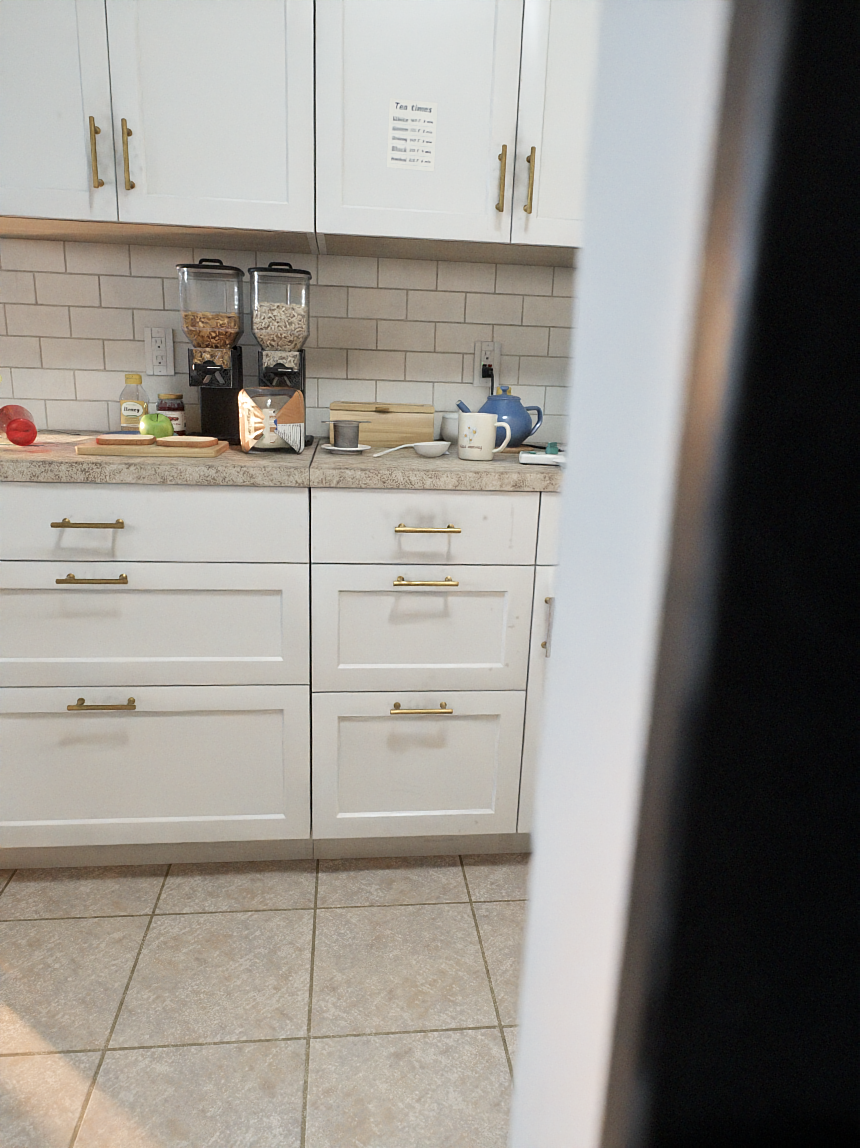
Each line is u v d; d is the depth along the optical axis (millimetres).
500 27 1590
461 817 1700
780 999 107
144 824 1627
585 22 1611
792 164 79
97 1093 1204
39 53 1526
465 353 2060
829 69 77
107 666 1533
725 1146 113
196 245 1886
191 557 1496
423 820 1692
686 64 103
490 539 1547
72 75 1542
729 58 84
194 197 1616
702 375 89
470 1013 1380
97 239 1848
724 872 100
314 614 1548
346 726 1626
